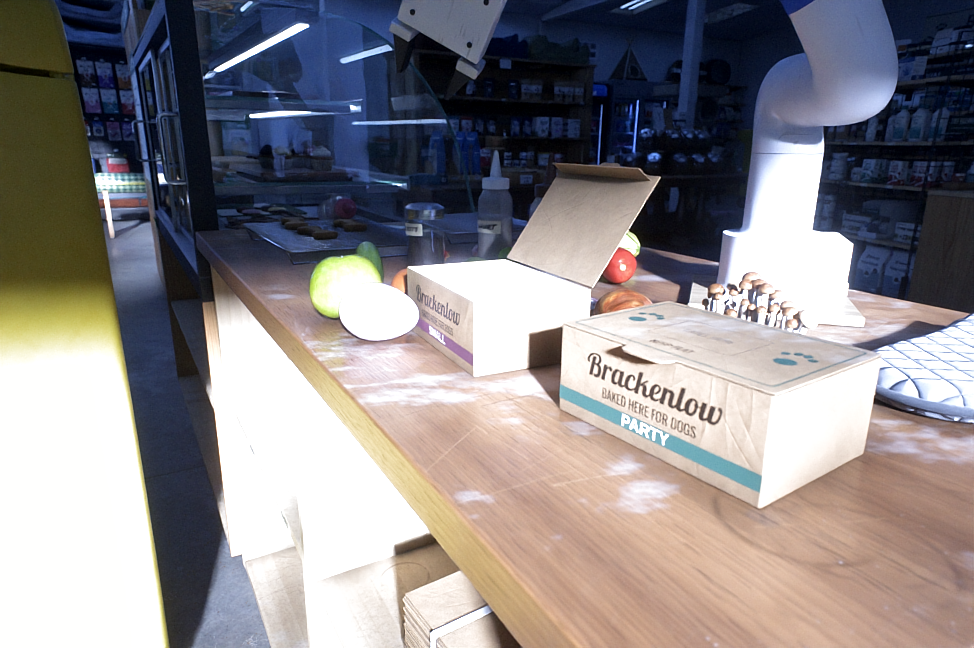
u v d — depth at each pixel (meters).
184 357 2.743
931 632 0.279
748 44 13.496
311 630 0.912
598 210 0.644
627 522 0.351
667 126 7.237
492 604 0.334
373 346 0.638
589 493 0.378
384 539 0.937
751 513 0.362
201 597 1.605
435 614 0.689
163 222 2.217
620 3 10.718
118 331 1.084
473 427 0.461
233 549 1.611
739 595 0.297
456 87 0.776
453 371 0.572
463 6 0.711
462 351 0.573
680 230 7.091
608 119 11.449
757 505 0.366
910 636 0.276
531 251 0.702
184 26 1.293
